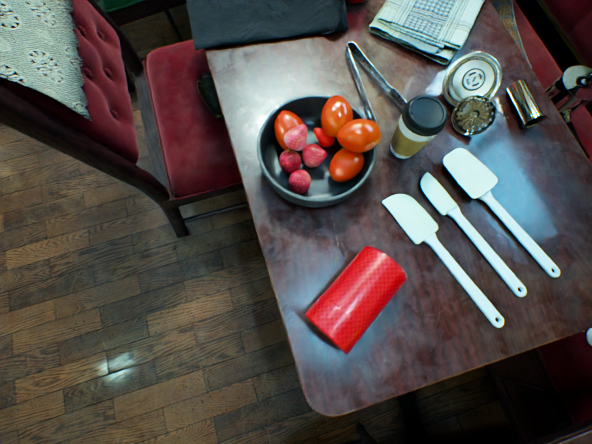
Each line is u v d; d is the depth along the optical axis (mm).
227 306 1108
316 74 606
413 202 528
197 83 802
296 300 491
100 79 657
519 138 570
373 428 1007
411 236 514
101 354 1064
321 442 996
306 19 634
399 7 629
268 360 1061
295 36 627
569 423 701
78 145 551
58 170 1248
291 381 1043
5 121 457
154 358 1061
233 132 571
